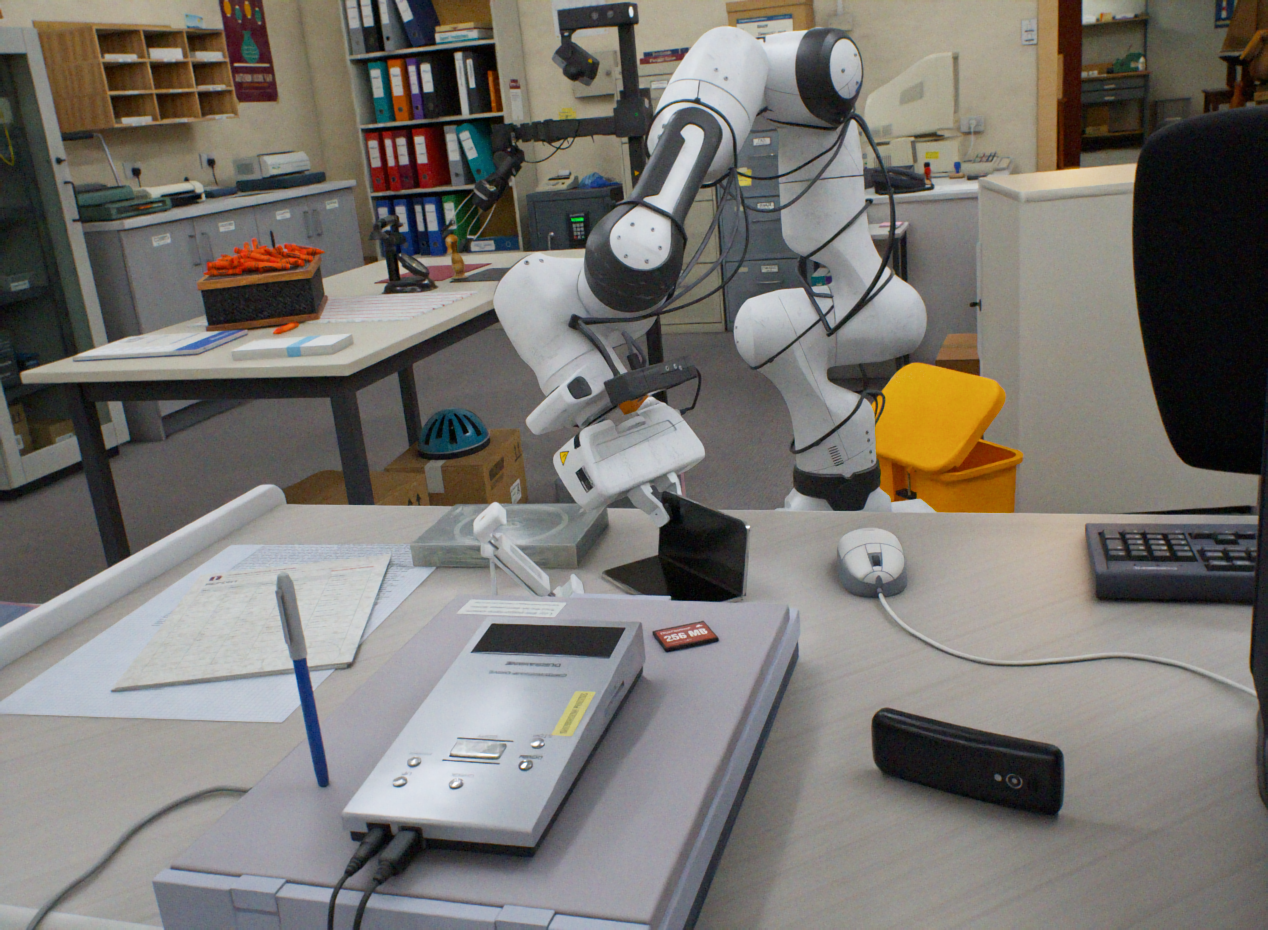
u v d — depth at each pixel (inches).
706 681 34.79
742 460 159.99
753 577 48.78
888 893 29.26
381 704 35.30
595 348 50.73
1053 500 126.54
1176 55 590.60
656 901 25.56
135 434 201.64
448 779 28.88
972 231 185.00
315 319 114.86
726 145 53.62
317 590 51.21
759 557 50.78
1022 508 126.95
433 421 140.35
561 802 28.83
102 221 193.67
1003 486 108.84
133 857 33.74
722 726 32.26
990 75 238.48
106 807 36.43
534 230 255.79
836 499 65.74
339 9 259.31
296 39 274.88
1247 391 68.76
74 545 151.86
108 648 47.89
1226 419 69.40
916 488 109.83
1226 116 67.01
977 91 240.07
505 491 142.67
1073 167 492.43
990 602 44.45
